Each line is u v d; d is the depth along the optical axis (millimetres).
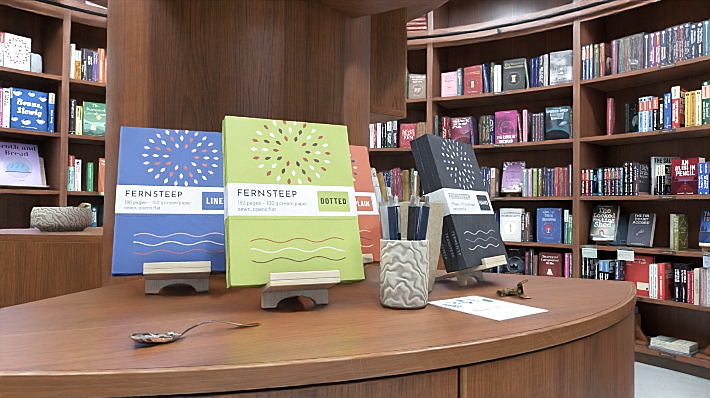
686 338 2979
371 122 1630
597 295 750
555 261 3339
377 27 1487
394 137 3819
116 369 387
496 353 488
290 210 648
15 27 3337
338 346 456
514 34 3469
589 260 3149
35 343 456
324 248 649
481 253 819
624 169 3012
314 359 416
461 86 3676
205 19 941
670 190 2882
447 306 645
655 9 3158
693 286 2707
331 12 1042
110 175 1038
